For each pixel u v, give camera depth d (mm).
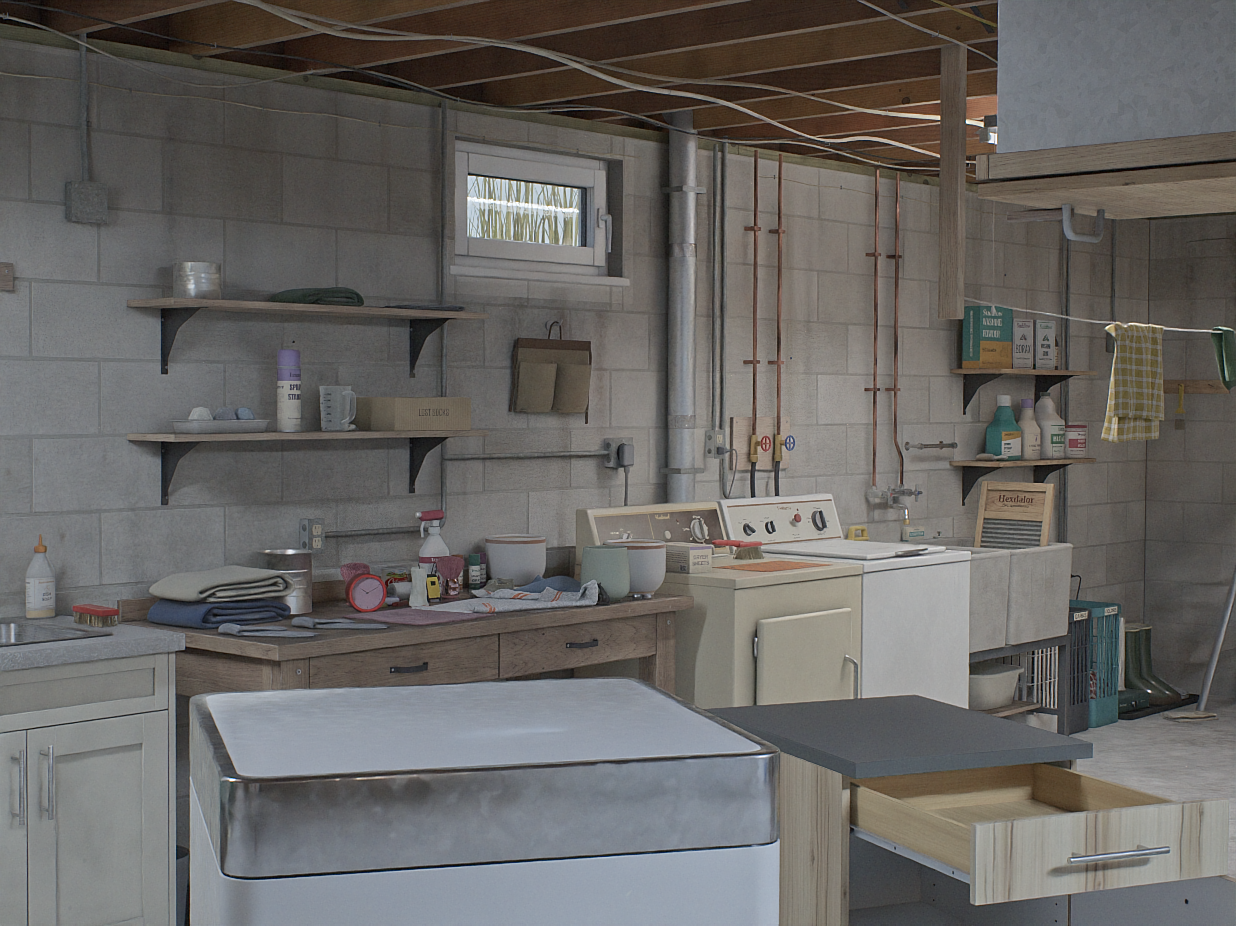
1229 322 9255
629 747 2547
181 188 5199
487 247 6140
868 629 6381
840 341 7549
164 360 5165
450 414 5670
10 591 4842
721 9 5005
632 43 5218
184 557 5238
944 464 8148
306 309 5254
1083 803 3391
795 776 3428
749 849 2508
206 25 5182
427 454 5906
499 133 6102
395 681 4951
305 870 2343
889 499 7626
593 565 5567
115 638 4427
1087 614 8294
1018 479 8622
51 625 4649
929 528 8074
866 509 7717
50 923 4320
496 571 5950
